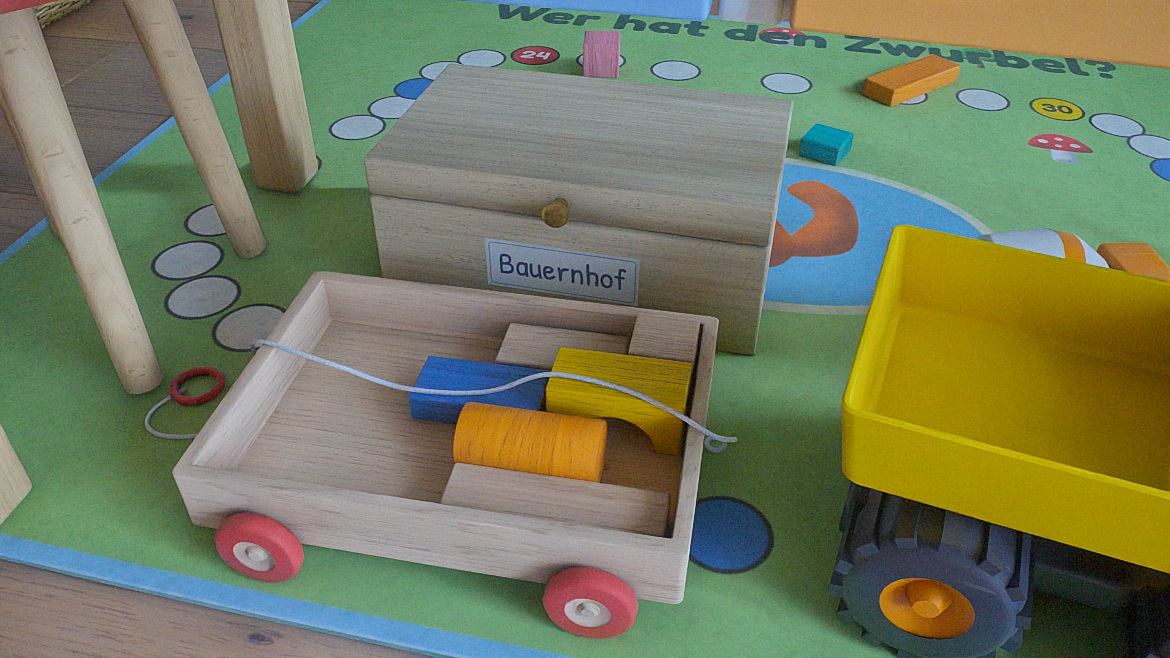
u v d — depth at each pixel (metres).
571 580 0.456
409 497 0.517
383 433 0.556
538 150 0.645
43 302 0.704
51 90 0.512
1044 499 0.394
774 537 0.535
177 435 0.591
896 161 0.889
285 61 0.771
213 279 0.729
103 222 0.562
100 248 0.562
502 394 0.555
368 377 0.550
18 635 0.485
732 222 0.598
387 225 0.665
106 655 0.477
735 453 0.587
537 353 0.584
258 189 0.838
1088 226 0.802
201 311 0.697
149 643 0.483
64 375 0.639
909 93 0.989
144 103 0.993
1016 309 0.517
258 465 0.535
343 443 0.549
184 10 1.215
